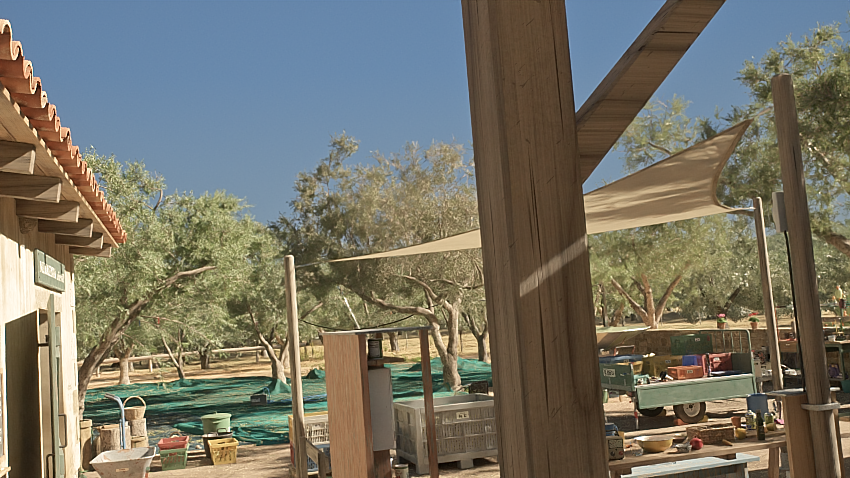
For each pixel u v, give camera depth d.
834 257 41.393
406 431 10.056
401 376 25.280
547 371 0.830
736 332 17.755
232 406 20.095
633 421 12.505
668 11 0.945
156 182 14.856
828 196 12.093
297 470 7.005
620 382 11.896
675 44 0.934
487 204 0.890
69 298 8.183
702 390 11.816
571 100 0.872
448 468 9.796
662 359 12.681
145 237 13.067
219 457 11.372
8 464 5.078
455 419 9.747
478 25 0.892
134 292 13.241
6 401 5.100
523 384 0.825
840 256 40.121
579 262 0.853
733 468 6.882
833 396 3.522
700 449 5.685
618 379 11.947
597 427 0.838
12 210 5.558
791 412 3.454
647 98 0.917
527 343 0.827
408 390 20.858
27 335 5.891
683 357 12.593
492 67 0.859
